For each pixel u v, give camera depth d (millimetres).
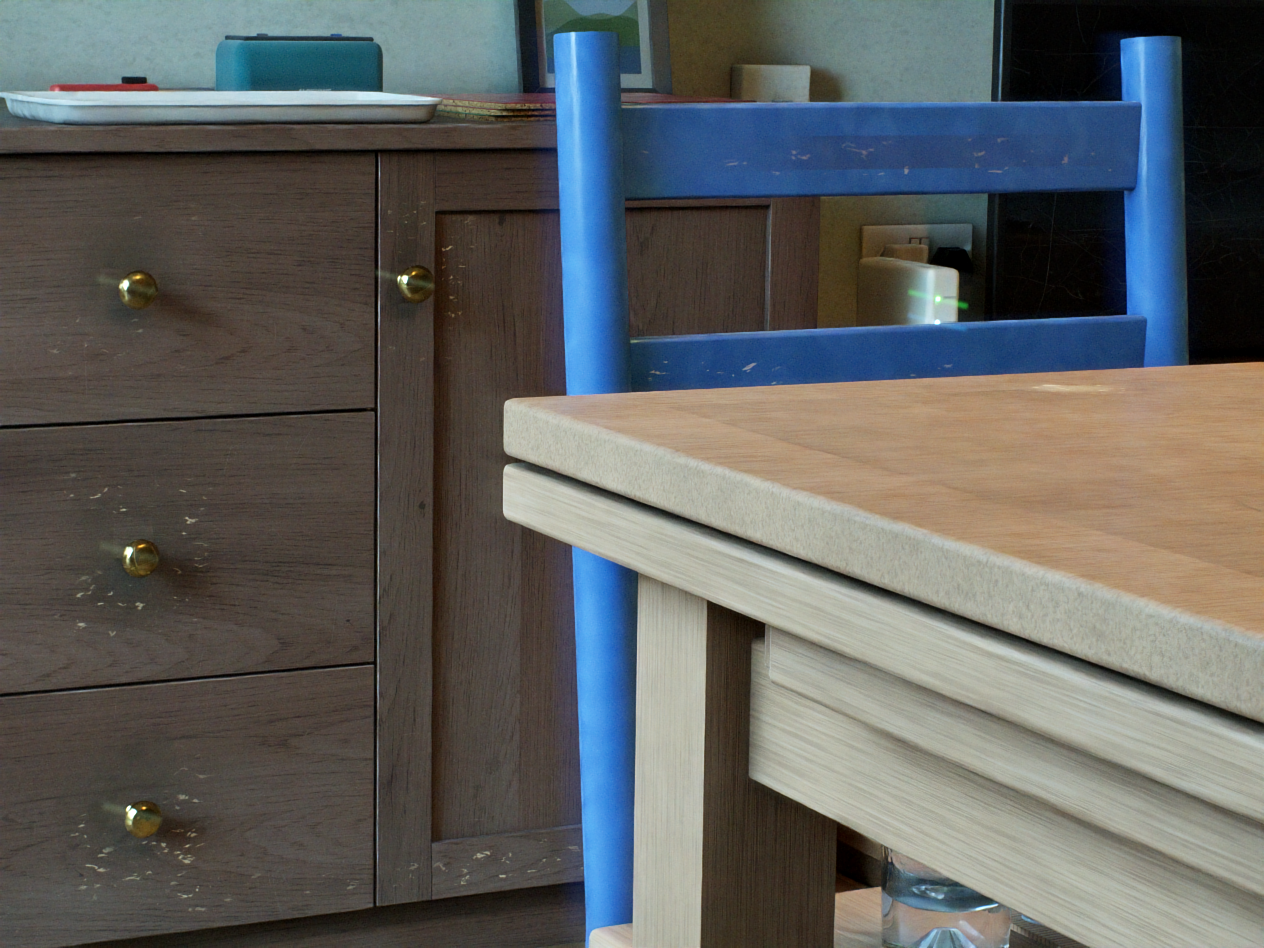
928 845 1132
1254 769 839
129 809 2690
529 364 2833
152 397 2669
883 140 1633
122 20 3032
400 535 2792
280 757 2773
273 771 2772
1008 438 1199
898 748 1148
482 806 2880
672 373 1578
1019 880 1077
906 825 1146
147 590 2693
